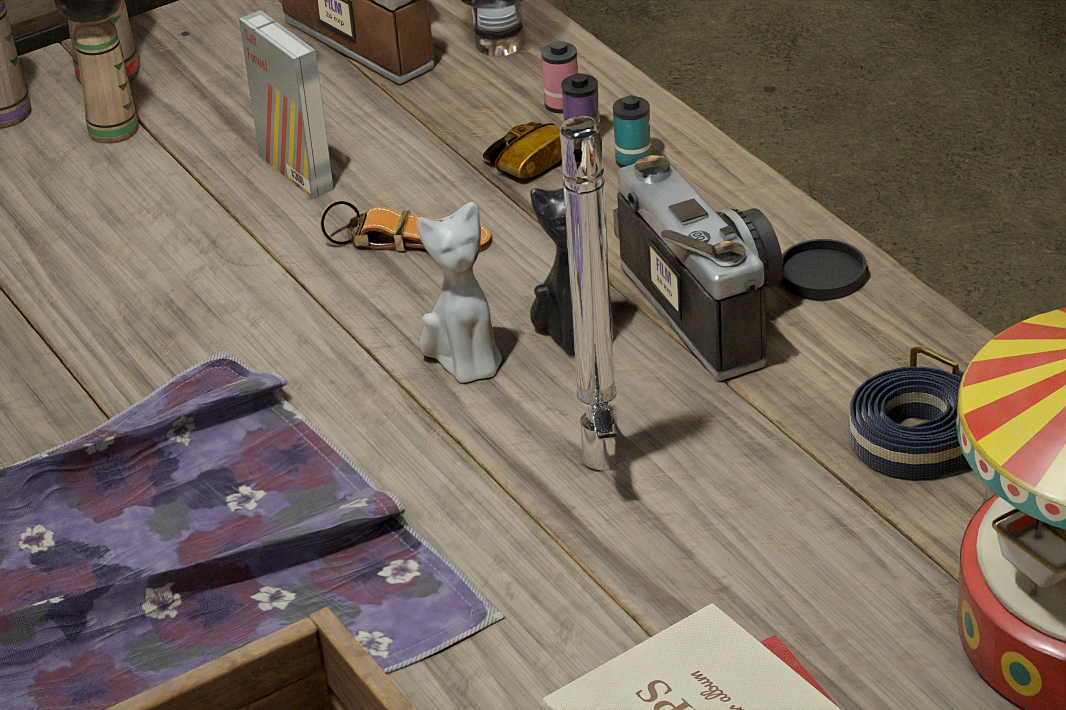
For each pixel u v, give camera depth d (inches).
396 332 65.18
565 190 56.02
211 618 57.27
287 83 68.44
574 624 56.48
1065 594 53.10
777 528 58.50
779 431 61.17
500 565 58.12
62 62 76.62
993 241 115.25
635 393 62.64
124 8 74.60
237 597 57.71
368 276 67.14
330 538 58.70
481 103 73.36
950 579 56.83
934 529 58.14
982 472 50.97
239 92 74.66
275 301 66.54
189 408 61.61
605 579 57.54
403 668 55.75
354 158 71.56
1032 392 51.17
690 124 71.82
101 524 60.04
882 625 55.84
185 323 66.04
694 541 58.34
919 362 62.88
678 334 64.16
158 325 66.05
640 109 69.42
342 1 74.59
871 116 123.83
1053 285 112.43
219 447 61.96
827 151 121.72
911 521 58.40
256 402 63.10
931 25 130.00
